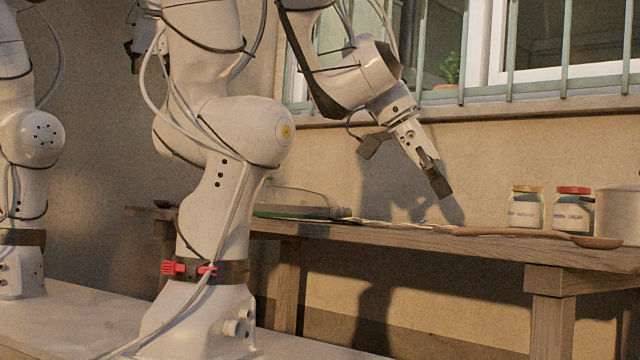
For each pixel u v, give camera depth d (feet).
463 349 5.528
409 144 4.125
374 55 3.836
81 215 5.788
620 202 3.986
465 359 5.507
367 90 3.894
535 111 5.111
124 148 6.084
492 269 5.400
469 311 5.517
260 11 7.293
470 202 5.592
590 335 4.812
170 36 3.011
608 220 4.056
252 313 3.169
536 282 3.176
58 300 4.252
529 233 3.340
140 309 4.140
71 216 5.719
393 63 3.858
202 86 3.145
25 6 4.399
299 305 6.913
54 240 5.611
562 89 4.925
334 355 3.233
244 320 3.109
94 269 5.895
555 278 3.113
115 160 6.019
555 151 5.106
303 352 3.249
